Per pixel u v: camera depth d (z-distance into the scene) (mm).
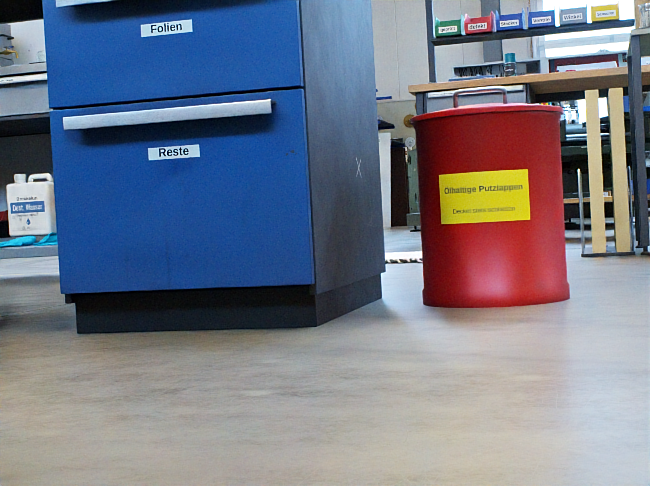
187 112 1826
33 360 1601
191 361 1487
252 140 1834
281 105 1818
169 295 1928
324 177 1921
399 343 1560
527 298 2045
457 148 2059
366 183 2267
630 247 4039
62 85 1923
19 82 4200
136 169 1892
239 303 1894
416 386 1167
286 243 1825
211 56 1847
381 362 1371
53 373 1441
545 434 887
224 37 1840
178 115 1831
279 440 922
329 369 1334
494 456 818
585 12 5700
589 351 1366
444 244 2091
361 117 2250
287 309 1871
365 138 2278
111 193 1906
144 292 1941
